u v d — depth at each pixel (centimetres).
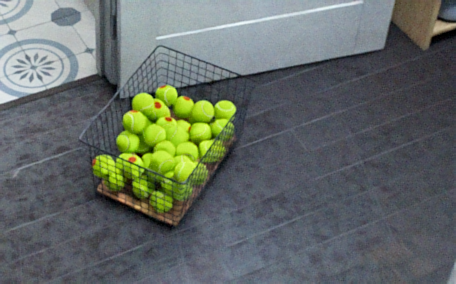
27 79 327.6
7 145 305.9
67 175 296.9
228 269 272.3
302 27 321.7
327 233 281.8
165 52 312.2
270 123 313.7
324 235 281.3
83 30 346.3
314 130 311.6
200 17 307.7
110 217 285.4
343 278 270.5
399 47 341.2
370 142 308.0
